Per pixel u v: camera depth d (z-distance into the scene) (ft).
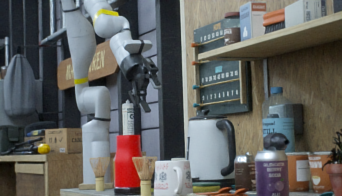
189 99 9.602
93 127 8.382
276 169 4.980
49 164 10.389
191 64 9.544
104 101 8.440
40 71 18.253
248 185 6.246
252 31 7.380
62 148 11.752
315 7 6.254
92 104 8.410
